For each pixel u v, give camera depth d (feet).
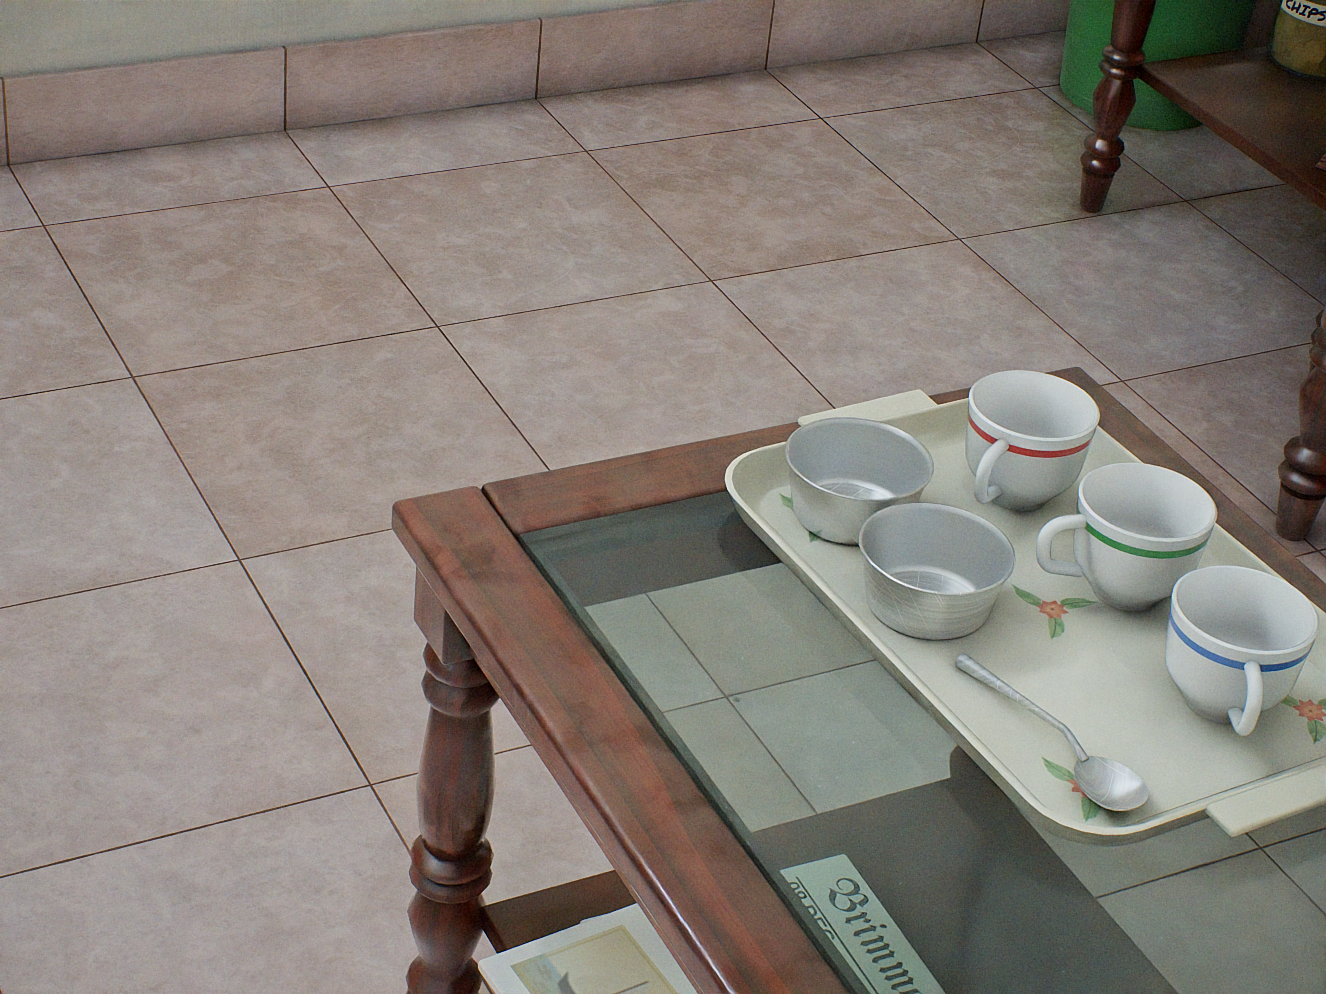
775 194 8.962
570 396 7.700
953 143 9.449
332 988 5.555
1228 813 3.995
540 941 4.973
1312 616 4.222
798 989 3.681
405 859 5.919
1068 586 4.576
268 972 5.577
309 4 8.812
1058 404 4.809
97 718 6.238
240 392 7.542
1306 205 9.286
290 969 5.591
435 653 4.727
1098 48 9.618
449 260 8.337
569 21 9.304
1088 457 4.933
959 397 5.122
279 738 6.239
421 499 4.637
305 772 6.142
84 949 5.584
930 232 8.830
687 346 8.018
